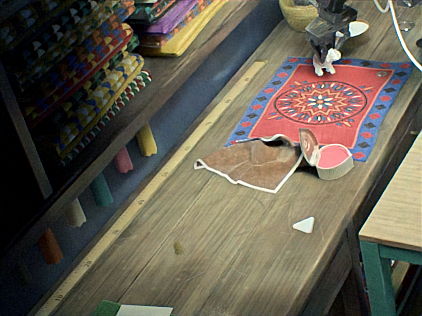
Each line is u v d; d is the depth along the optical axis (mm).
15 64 1169
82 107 1300
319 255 1615
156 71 1468
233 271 1632
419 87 2016
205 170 1924
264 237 1692
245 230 1723
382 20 2315
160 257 1712
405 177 1750
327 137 1922
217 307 1562
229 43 2222
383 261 1672
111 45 1345
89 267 1724
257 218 1745
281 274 1596
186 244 1727
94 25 1305
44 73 1222
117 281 1681
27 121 1218
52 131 1262
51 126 1241
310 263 1603
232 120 2069
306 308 1622
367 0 2432
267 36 2396
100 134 1338
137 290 1647
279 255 1640
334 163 1830
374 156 1828
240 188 1841
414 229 1617
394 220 1651
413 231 1613
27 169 1196
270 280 1589
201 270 1654
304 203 1751
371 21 2324
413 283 2417
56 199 1226
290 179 1828
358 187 1755
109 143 1318
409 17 2297
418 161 1783
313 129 1960
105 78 1360
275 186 1815
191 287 1621
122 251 1754
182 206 1834
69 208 1663
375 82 2066
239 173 1880
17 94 1191
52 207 1218
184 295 1607
